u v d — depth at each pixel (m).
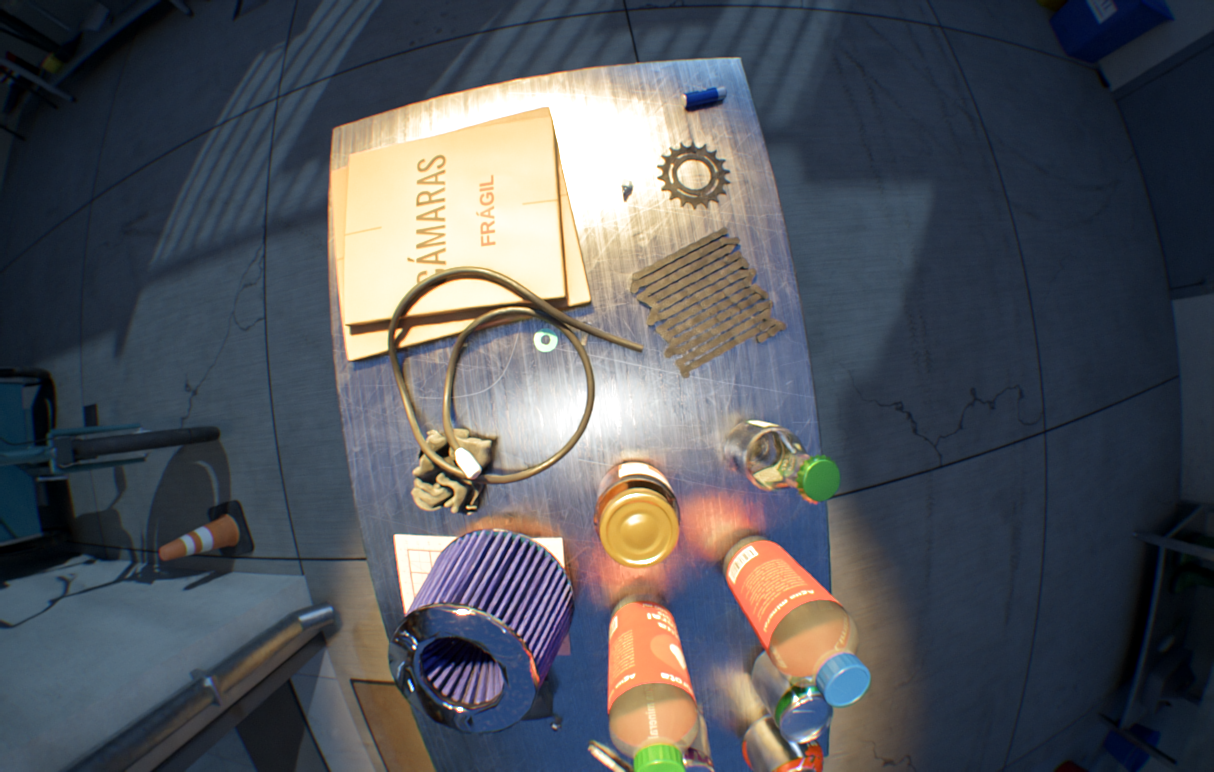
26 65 1.003
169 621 0.806
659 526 0.326
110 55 1.343
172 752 0.522
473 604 0.282
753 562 0.366
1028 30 1.343
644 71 0.448
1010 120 1.317
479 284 0.410
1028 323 1.285
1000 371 1.278
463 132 0.416
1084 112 1.327
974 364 1.278
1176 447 1.265
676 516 0.337
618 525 0.326
